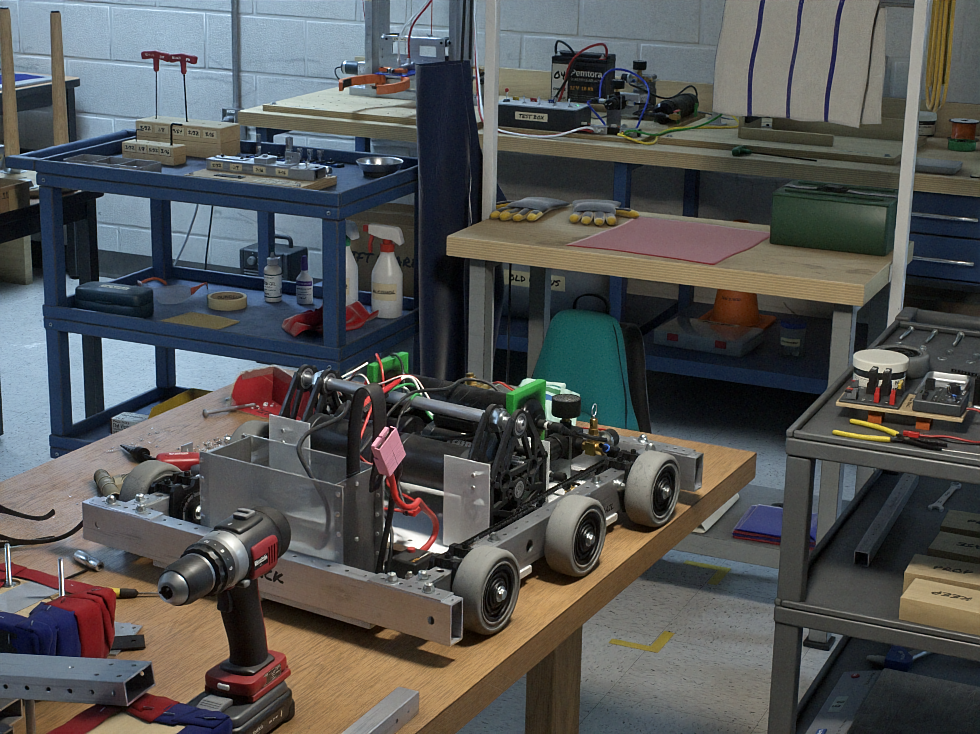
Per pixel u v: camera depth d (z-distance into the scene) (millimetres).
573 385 4099
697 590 4142
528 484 2365
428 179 4091
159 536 2263
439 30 6041
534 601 2242
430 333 4206
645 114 5352
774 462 4993
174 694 1984
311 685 2012
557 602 2241
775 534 3875
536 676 2615
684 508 2560
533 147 5180
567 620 2230
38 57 6738
